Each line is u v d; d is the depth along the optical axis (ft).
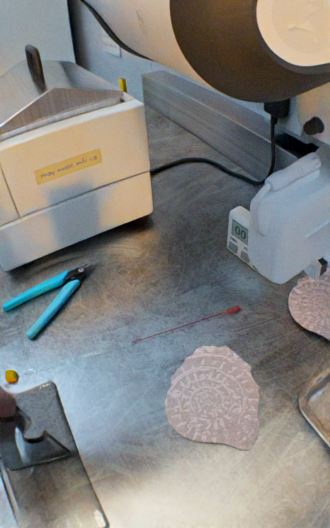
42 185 1.285
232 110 2.005
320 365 1.110
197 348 1.181
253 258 0.875
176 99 2.356
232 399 1.038
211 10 0.336
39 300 1.379
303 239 0.781
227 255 1.508
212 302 1.335
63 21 3.731
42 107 1.159
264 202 0.704
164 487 0.861
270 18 0.337
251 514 0.777
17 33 3.528
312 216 0.744
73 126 1.201
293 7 0.329
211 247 1.548
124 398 1.075
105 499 0.833
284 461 0.888
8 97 1.291
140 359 1.176
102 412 1.041
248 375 1.095
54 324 1.293
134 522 0.779
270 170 1.740
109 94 1.261
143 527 0.767
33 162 1.207
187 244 1.569
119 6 0.528
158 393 1.084
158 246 1.569
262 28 0.346
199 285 1.398
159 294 1.376
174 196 1.832
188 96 2.210
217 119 2.028
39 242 1.437
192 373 1.113
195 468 0.900
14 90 1.319
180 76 2.563
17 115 1.127
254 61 0.380
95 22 3.600
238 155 1.998
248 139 1.850
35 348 1.217
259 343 1.194
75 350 1.209
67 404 1.060
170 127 2.449
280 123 1.615
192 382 1.089
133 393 1.087
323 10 0.336
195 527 0.762
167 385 1.103
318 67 0.391
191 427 0.980
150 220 1.701
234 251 1.466
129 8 0.485
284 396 1.044
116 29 0.624
